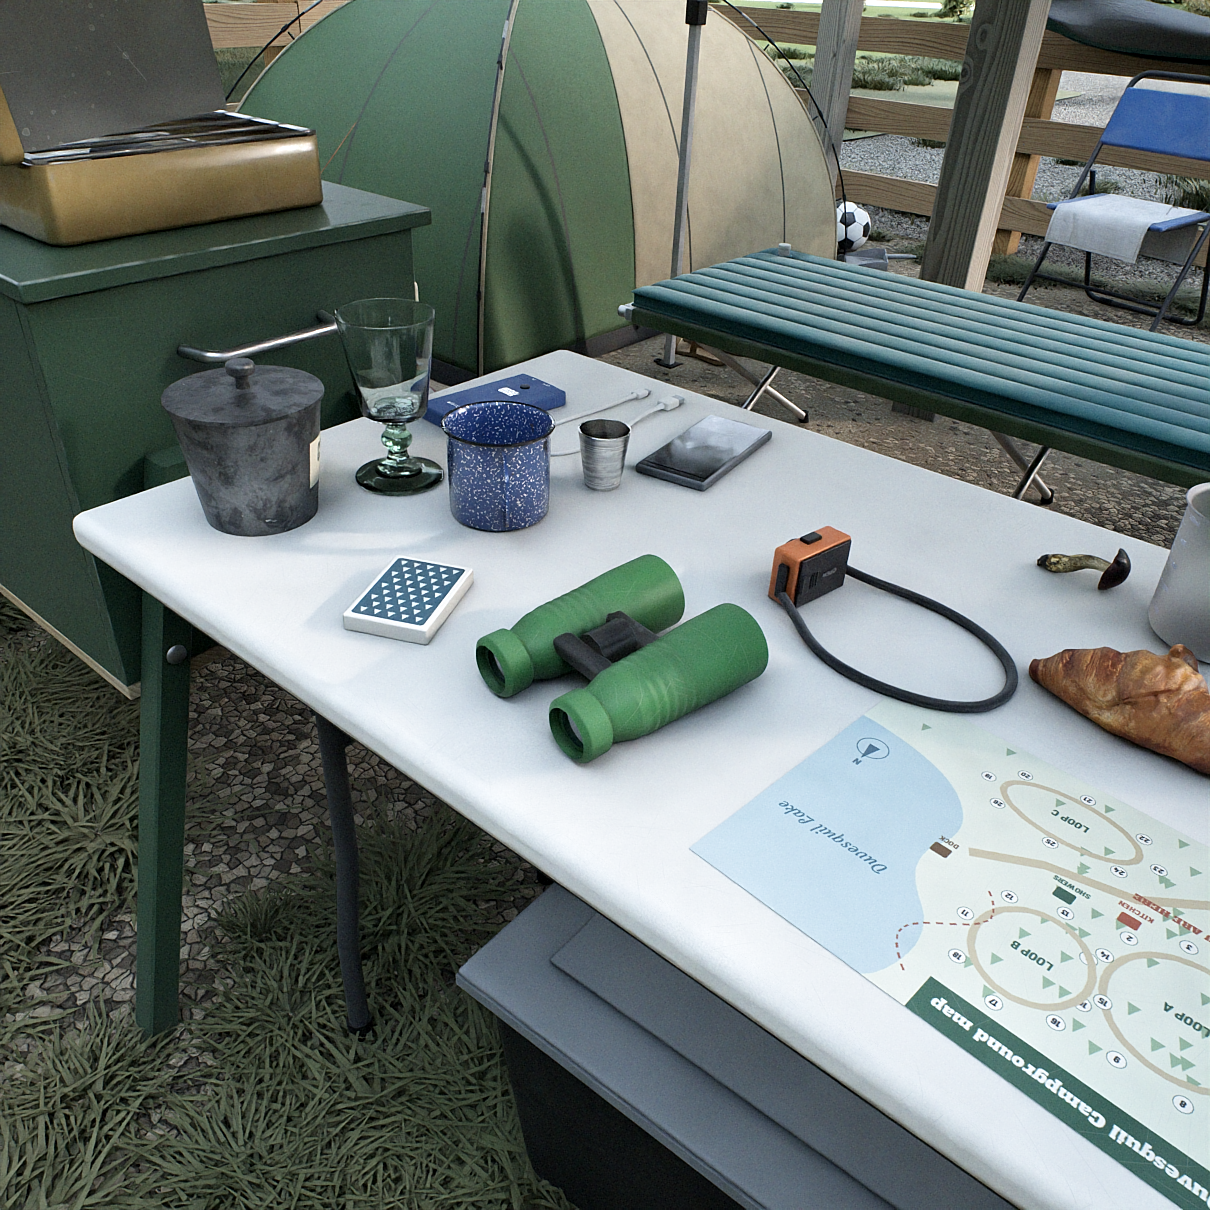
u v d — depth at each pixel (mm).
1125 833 574
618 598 673
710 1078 868
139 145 1055
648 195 3381
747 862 545
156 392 965
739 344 2278
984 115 2596
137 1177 1115
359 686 660
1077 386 1978
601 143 3207
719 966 495
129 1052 1223
